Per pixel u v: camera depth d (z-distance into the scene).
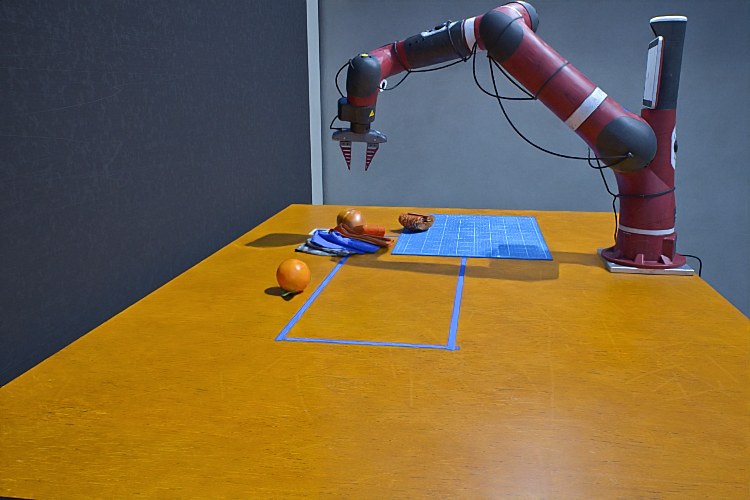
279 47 2.586
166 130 1.660
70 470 0.800
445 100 3.234
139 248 1.546
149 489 0.762
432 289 1.506
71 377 1.055
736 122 3.067
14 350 1.134
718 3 2.953
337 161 3.392
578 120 1.457
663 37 1.543
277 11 2.545
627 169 1.477
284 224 2.217
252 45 2.275
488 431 0.887
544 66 1.450
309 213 2.408
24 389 1.014
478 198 3.334
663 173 1.616
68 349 1.166
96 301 1.376
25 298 1.157
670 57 1.549
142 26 1.526
